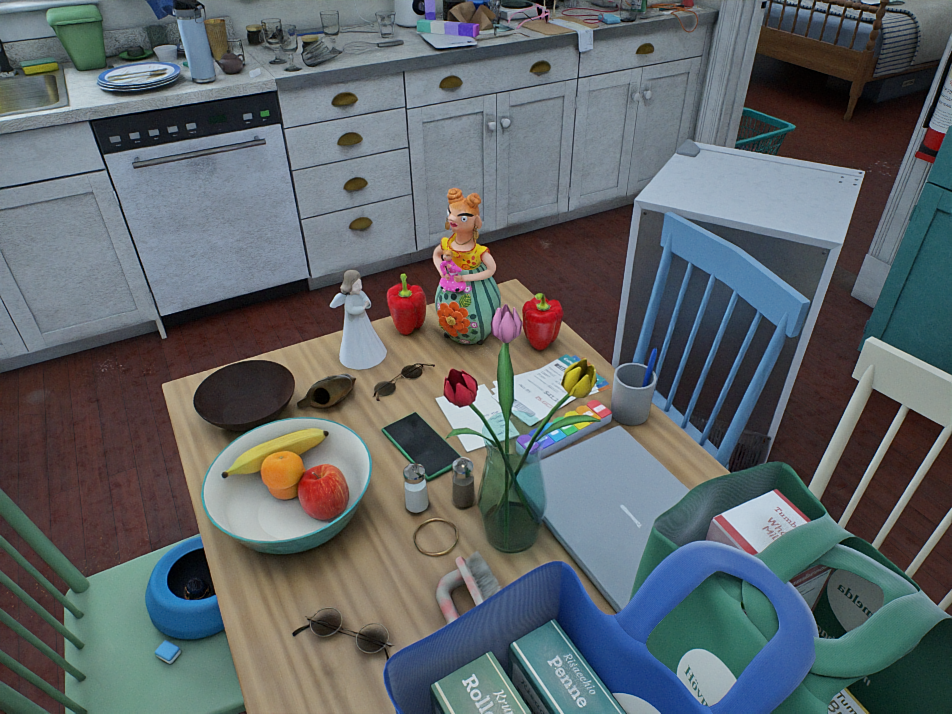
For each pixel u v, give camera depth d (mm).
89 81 2364
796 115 4655
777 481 831
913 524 1969
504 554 1017
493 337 1444
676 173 1835
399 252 3010
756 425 1899
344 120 2577
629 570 966
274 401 1290
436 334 1455
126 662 1207
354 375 1351
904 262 2209
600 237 3339
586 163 3243
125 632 1252
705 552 697
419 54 2581
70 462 2205
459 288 1316
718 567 684
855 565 714
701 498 797
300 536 943
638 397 1182
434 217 3007
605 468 1118
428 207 2965
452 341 1434
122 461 2205
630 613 657
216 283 2689
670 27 3015
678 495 1072
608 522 1033
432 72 2637
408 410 1268
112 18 2567
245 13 2764
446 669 705
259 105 2403
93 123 2196
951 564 1863
